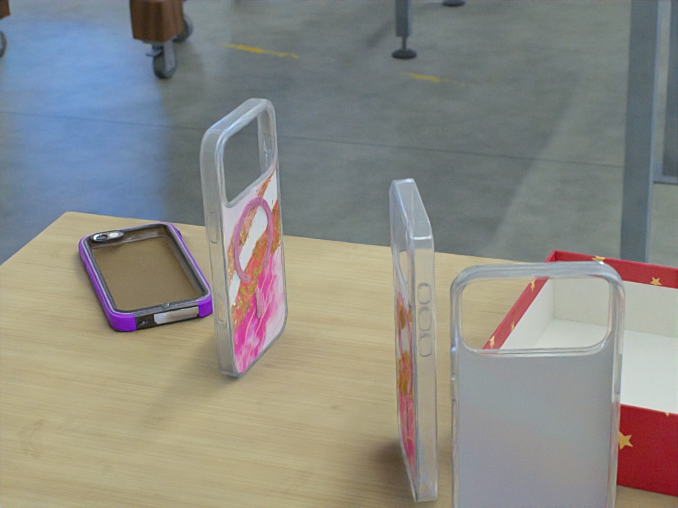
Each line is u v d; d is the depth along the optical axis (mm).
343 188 3449
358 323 1000
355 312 1015
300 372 944
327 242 1119
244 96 4060
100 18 4810
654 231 3167
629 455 806
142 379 944
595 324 980
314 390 923
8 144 3803
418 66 4231
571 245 3121
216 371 950
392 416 892
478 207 3319
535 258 3072
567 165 3519
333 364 952
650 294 953
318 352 967
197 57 4392
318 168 3567
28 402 924
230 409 907
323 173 3537
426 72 4180
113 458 863
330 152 3658
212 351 974
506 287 1039
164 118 3929
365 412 897
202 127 3855
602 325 978
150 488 833
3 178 3594
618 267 955
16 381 948
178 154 3689
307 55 4365
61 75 4294
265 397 918
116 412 909
